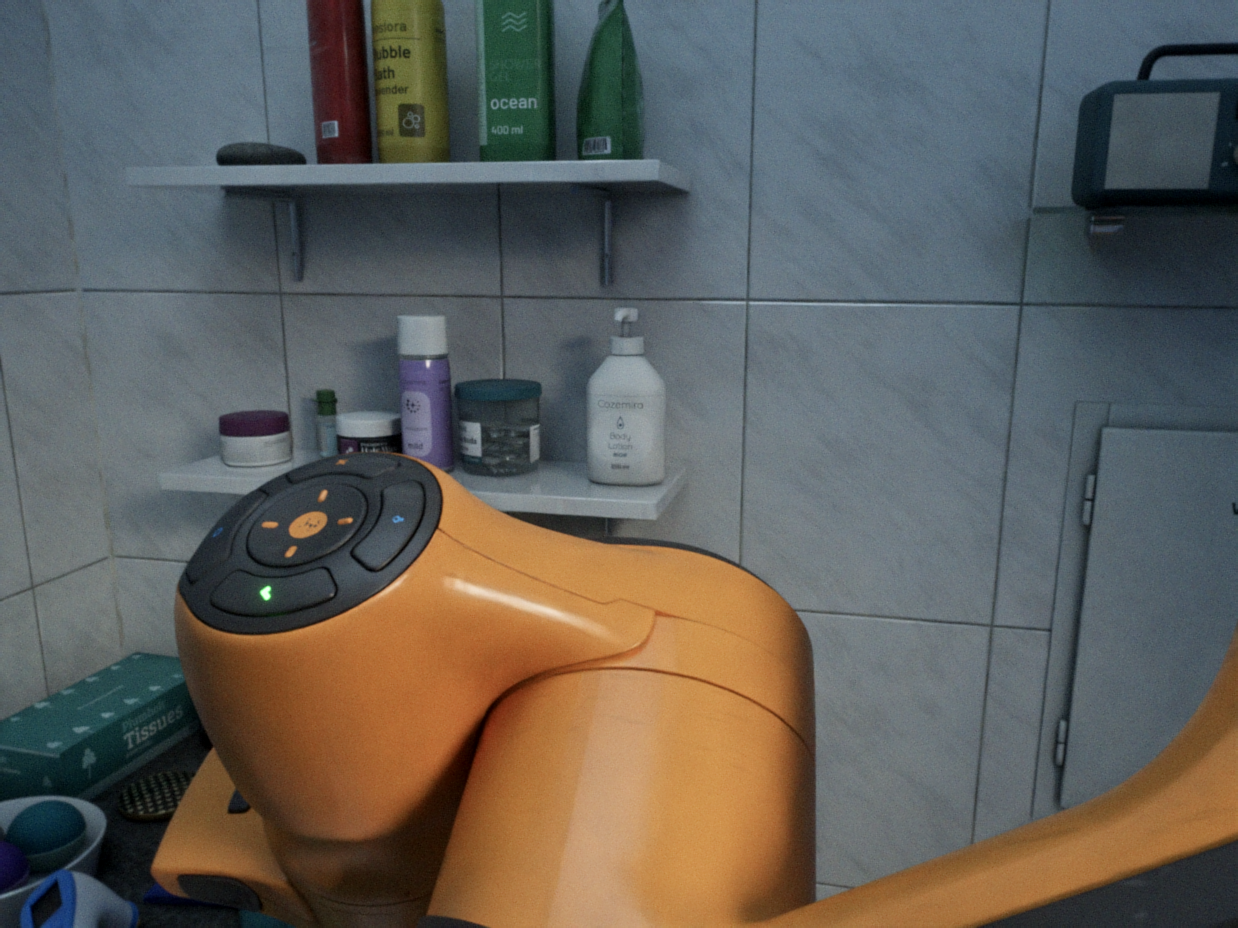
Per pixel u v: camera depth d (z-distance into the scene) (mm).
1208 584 913
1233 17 824
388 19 864
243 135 1035
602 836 216
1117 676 950
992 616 980
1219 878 148
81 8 1042
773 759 247
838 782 1054
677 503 1023
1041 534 951
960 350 929
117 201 1084
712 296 968
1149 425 905
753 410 984
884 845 1059
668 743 235
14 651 1059
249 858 330
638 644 255
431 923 220
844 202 922
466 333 1031
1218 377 887
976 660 992
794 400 973
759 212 940
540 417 1034
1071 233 887
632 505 872
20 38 1025
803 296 949
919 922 170
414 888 303
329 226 1037
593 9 932
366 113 909
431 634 244
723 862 218
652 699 244
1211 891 147
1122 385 906
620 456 917
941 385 940
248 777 265
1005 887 165
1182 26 833
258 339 1084
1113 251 883
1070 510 936
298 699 238
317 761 251
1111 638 943
